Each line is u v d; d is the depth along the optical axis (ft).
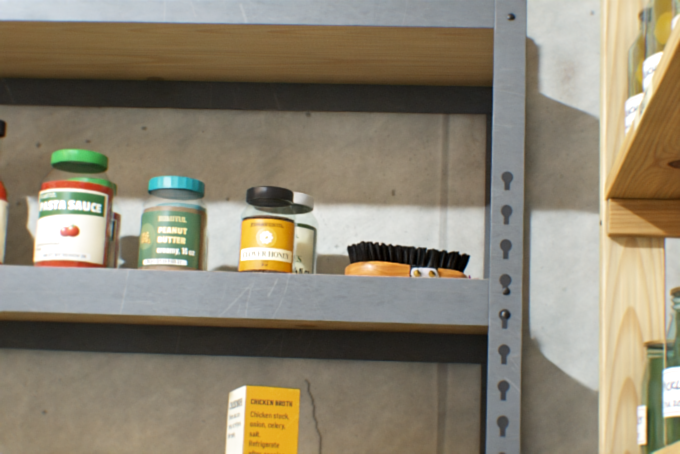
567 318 6.491
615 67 5.229
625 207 5.057
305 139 6.741
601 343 5.067
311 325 6.406
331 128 6.744
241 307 5.397
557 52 6.750
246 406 5.466
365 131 6.730
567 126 6.674
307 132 6.747
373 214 6.646
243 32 6.113
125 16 5.665
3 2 5.710
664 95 3.918
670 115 4.095
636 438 4.953
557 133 6.670
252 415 5.465
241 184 6.715
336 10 5.615
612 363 5.010
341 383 6.495
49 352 6.609
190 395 6.527
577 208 6.592
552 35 6.769
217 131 6.776
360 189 6.675
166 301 5.420
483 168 6.658
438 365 6.484
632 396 4.983
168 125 6.797
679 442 3.326
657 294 5.050
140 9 5.667
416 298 5.362
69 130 6.823
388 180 6.675
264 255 5.580
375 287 5.380
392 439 6.429
